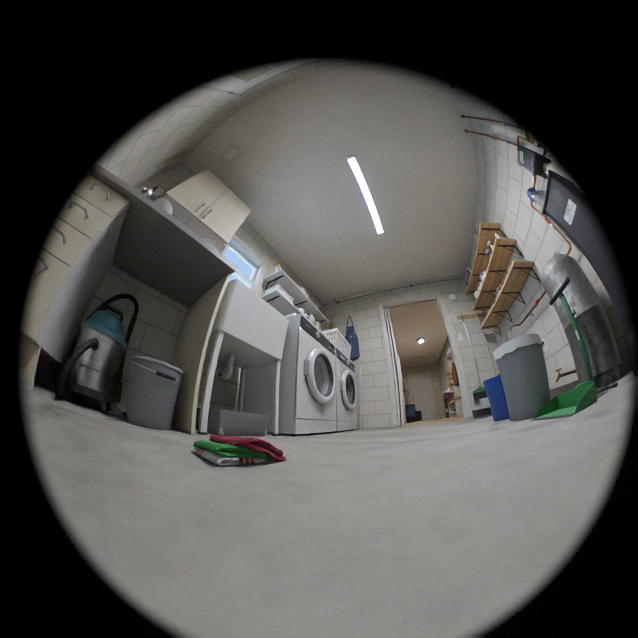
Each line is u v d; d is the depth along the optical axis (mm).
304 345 1360
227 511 102
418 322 4060
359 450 499
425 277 2616
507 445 204
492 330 1798
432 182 1021
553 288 362
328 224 1828
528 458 109
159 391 471
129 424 341
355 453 449
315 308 2578
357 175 1129
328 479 226
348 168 1062
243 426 843
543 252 469
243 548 60
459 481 142
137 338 683
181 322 1009
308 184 1265
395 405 2363
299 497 157
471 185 831
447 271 2373
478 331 2049
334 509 130
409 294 2735
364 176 1137
